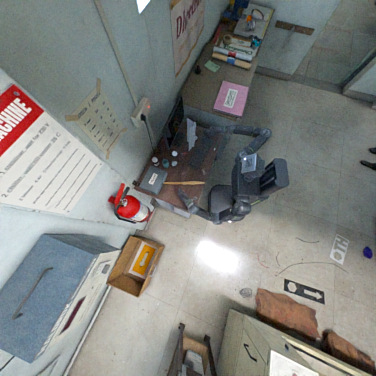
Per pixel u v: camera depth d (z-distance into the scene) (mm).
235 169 1181
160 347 1565
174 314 1653
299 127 2545
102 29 629
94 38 611
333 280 1823
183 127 1552
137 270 1760
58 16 492
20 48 439
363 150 2432
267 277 1801
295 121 2584
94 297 820
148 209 1230
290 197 2139
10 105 393
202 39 1704
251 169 890
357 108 2709
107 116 791
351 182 2246
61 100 571
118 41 714
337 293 1782
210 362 1299
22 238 620
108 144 866
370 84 2569
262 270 1823
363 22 3500
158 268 1787
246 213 1082
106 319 1622
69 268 644
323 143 2455
